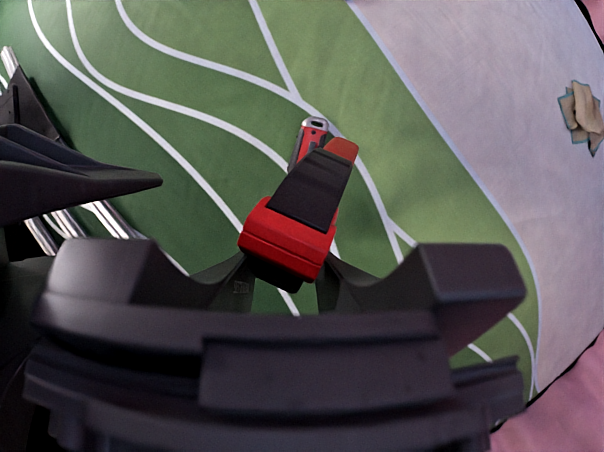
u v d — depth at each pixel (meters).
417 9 0.263
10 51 0.250
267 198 0.102
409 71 0.292
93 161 0.099
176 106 0.311
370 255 0.365
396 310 0.050
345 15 0.273
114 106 0.308
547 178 0.322
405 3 0.262
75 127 0.315
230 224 0.356
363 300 0.071
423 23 0.269
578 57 0.249
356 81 0.299
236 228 0.358
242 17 0.275
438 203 0.341
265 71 0.298
